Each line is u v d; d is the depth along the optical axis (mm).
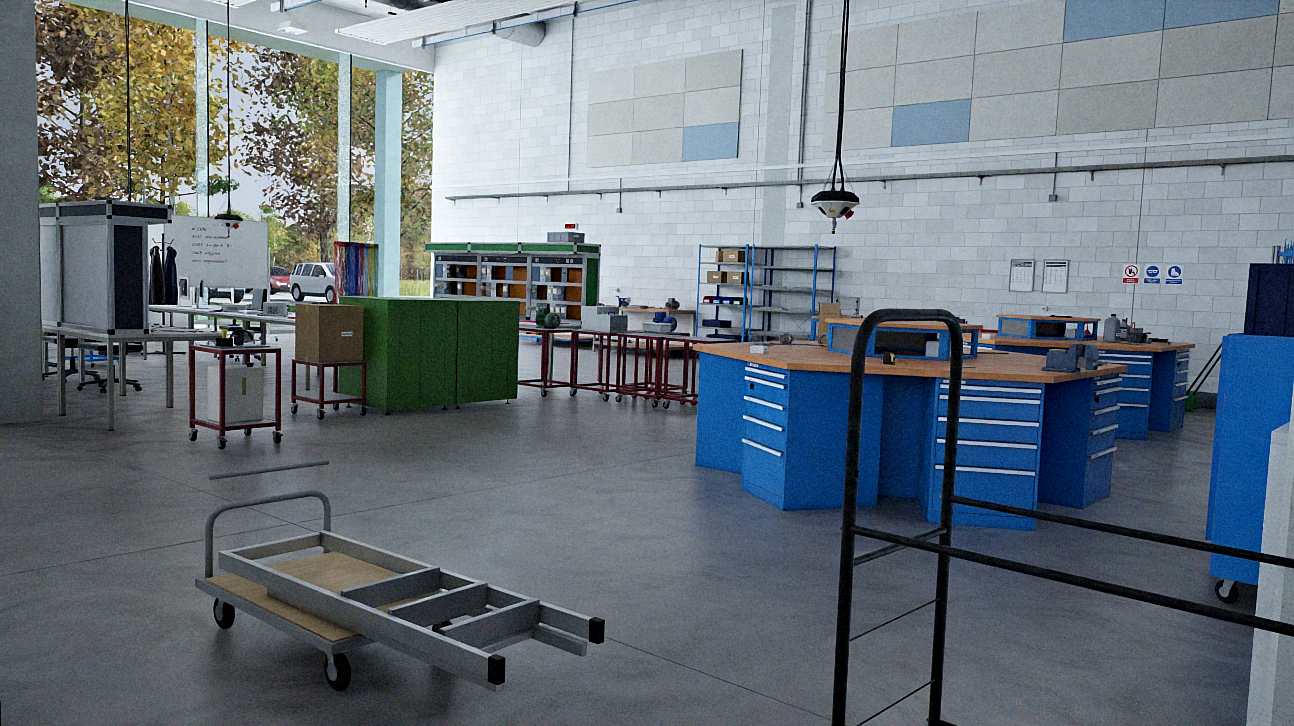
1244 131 11735
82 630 3456
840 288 15364
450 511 5364
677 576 4327
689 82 17123
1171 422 9760
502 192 20533
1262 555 1987
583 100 18877
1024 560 4813
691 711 2969
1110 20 12620
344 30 18039
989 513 5451
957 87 13968
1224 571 4194
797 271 15868
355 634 2990
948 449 2428
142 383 10607
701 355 6914
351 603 2959
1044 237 13291
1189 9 12035
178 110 28766
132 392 9839
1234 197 11826
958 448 5455
